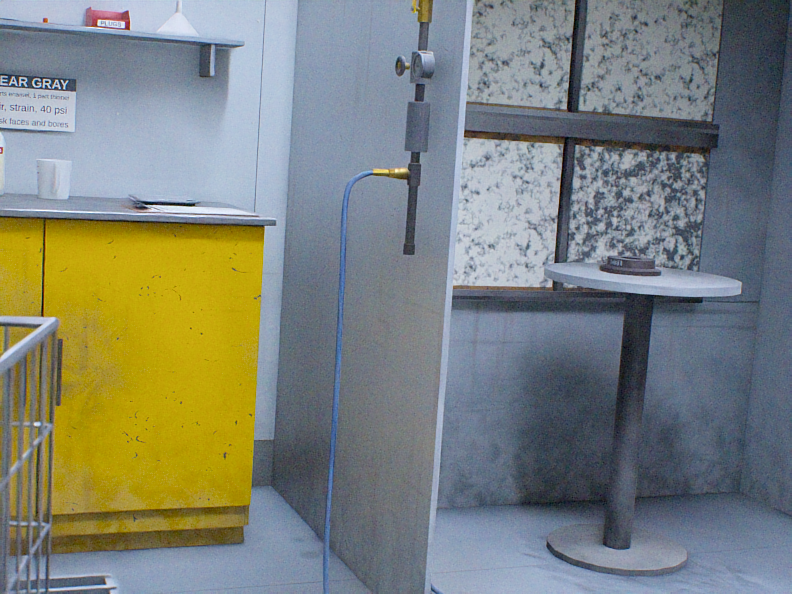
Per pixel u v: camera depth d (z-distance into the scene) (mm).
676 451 4090
